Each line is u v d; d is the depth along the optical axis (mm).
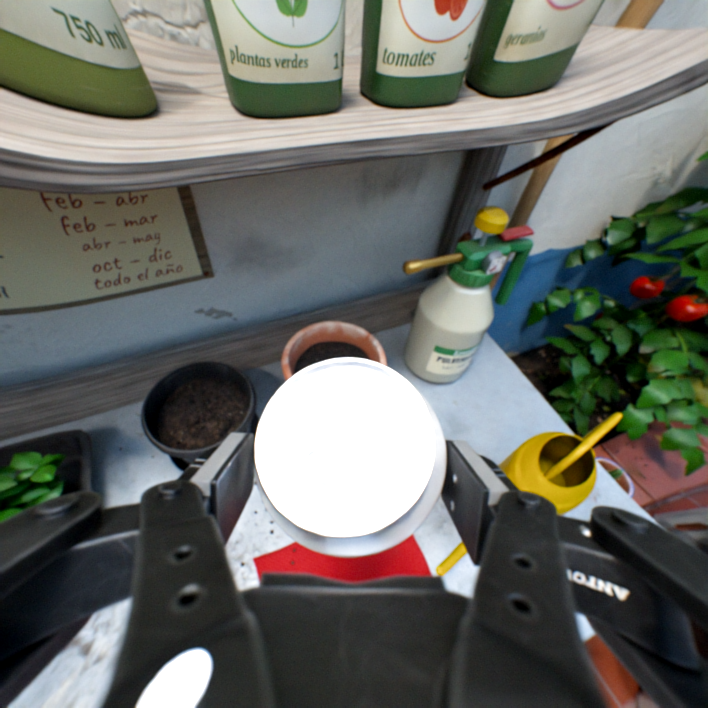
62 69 236
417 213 629
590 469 493
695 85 403
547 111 341
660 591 68
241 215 499
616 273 1166
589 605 77
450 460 119
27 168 220
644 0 502
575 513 555
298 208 527
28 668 72
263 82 263
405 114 314
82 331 526
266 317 662
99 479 529
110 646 430
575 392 1057
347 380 123
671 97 398
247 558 483
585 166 719
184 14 351
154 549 55
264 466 111
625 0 535
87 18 231
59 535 68
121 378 554
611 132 684
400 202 596
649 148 767
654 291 859
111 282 480
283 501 107
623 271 1177
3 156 216
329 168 501
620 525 77
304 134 271
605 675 1129
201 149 243
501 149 550
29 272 437
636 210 925
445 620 52
